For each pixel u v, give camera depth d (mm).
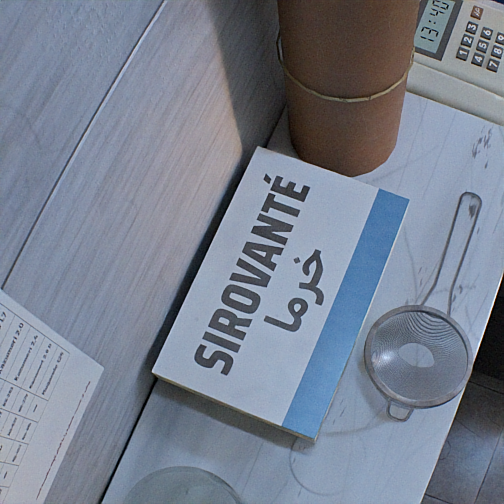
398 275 521
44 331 284
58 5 236
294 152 560
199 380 465
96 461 453
